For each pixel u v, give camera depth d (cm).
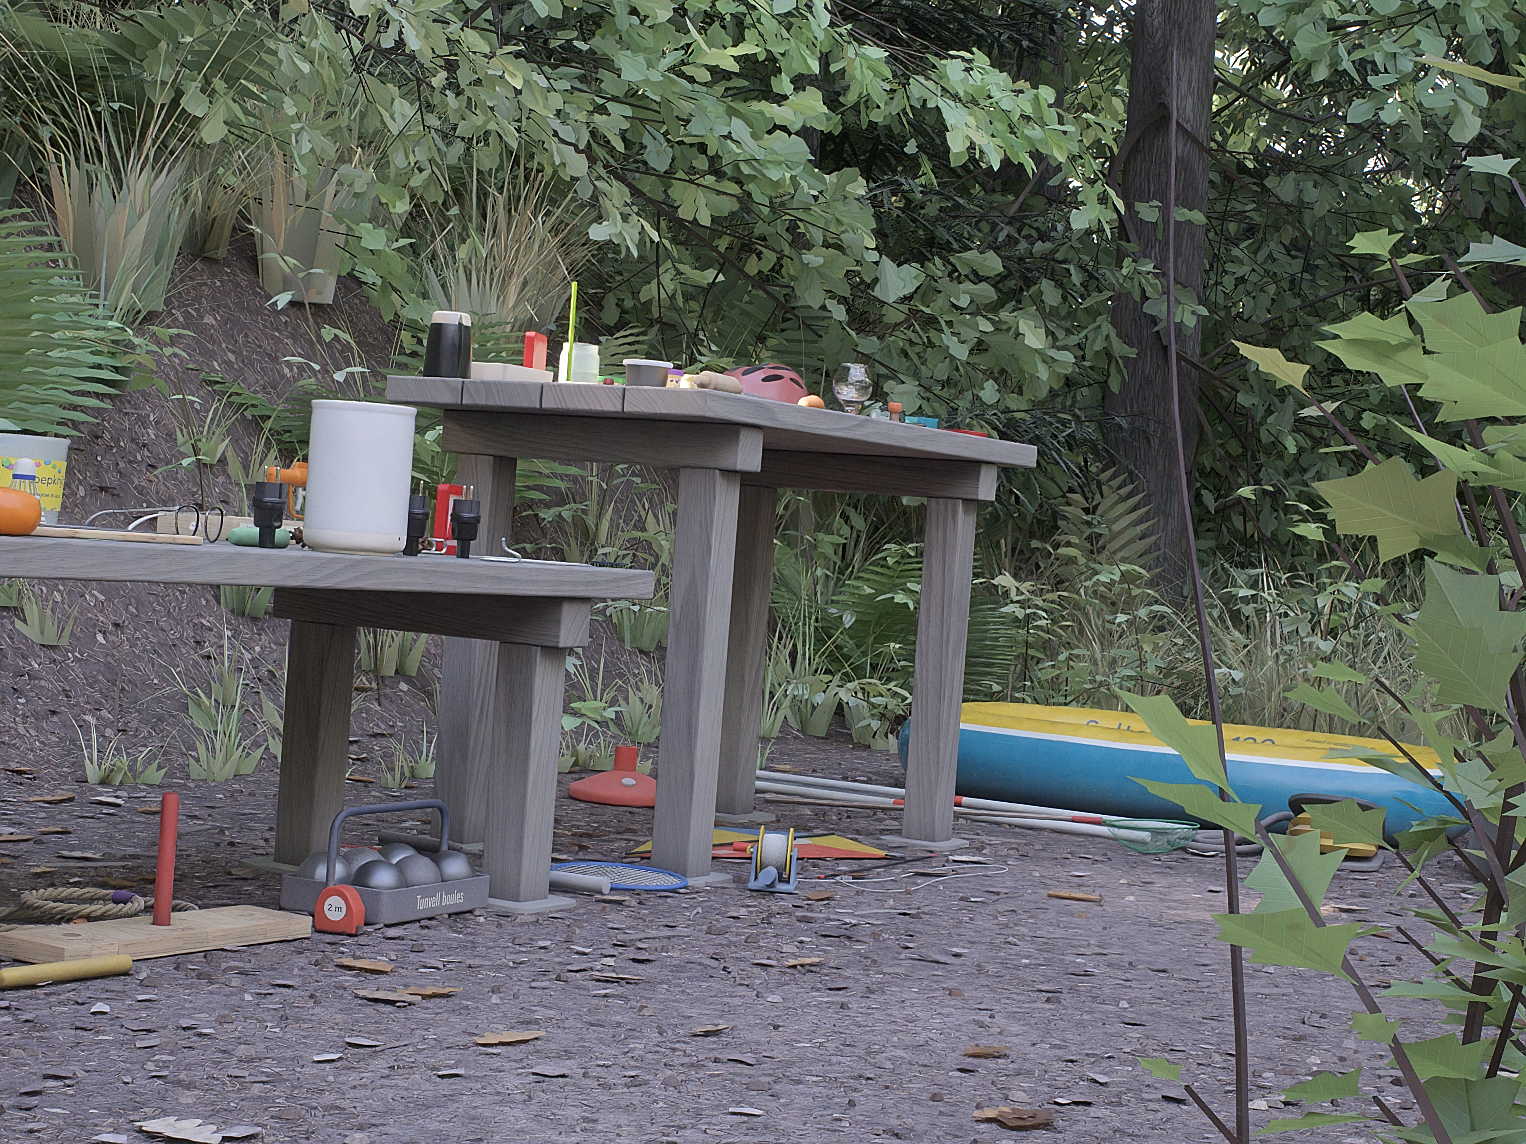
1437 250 895.4
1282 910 58.8
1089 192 750.1
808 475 480.9
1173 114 80.0
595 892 369.6
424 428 571.2
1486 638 55.6
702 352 756.5
